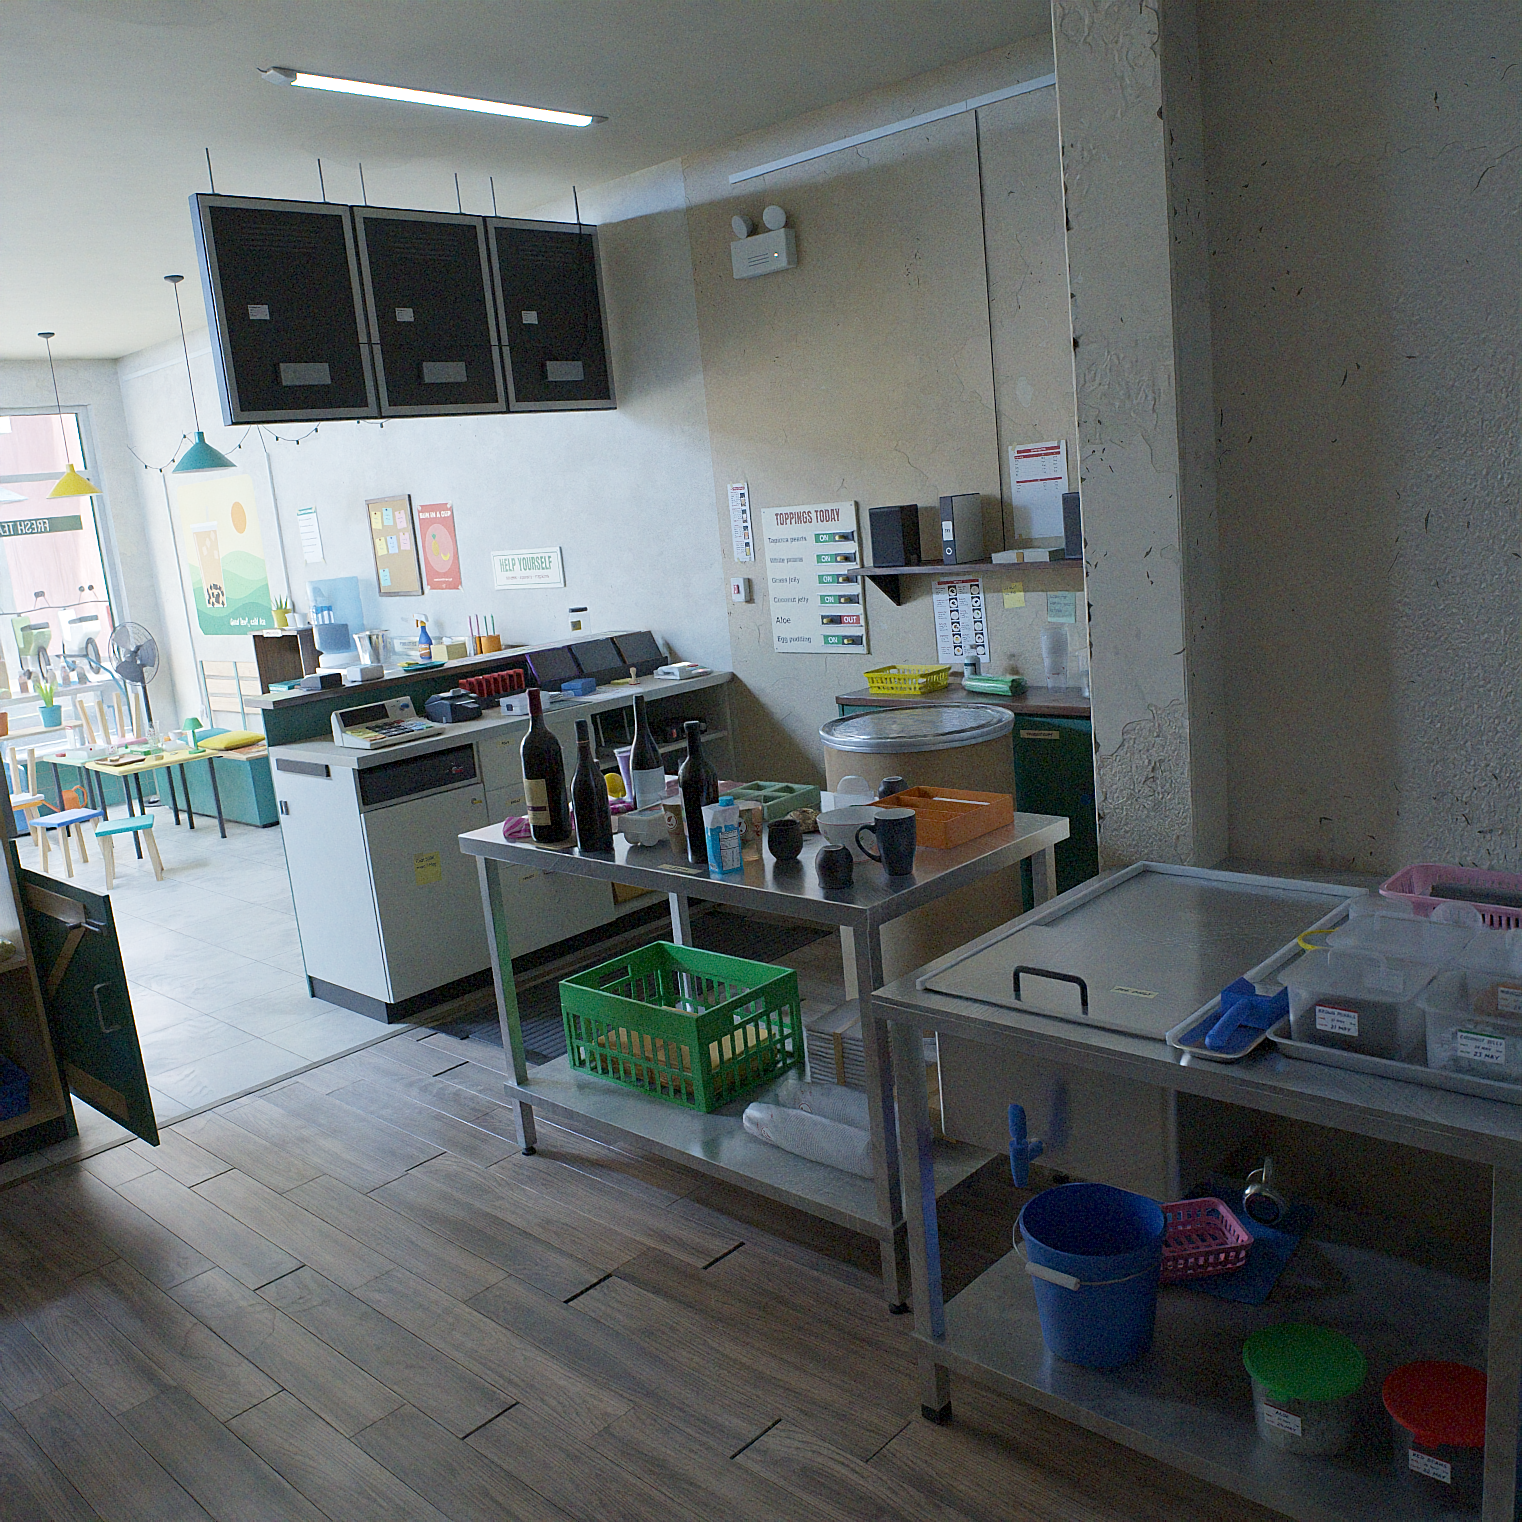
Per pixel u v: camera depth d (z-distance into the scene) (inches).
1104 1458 88.33
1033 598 175.82
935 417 180.22
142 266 238.01
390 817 174.17
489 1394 101.12
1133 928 95.03
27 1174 144.42
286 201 177.80
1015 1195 122.03
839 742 154.01
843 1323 105.78
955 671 186.78
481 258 199.97
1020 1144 82.08
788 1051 137.65
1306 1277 94.30
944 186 171.87
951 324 175.51
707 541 214.12
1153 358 99.54
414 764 176.16
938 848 111.29
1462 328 90.03
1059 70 99.66
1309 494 99.39
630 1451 93.50
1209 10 96.67
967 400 176.30
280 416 179.21
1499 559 91.51
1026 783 169.17
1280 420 99.69
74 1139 152.43
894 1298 105.83
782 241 188.51
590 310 215.49
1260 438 100.99
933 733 151.76
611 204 213.00
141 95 148.13
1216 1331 89.52
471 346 200.04
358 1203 132.09
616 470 225.09
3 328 283.73
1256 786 106.99
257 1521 89.73
